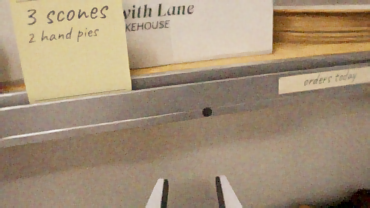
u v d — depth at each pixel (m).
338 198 0.783
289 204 0.741
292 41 0.357
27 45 0.205
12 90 0.223
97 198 0.605
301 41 0.352
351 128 0.717
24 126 0.215
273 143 0.670
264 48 0.294
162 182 0.136
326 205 0.779
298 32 0.351
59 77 0.216
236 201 0.118
